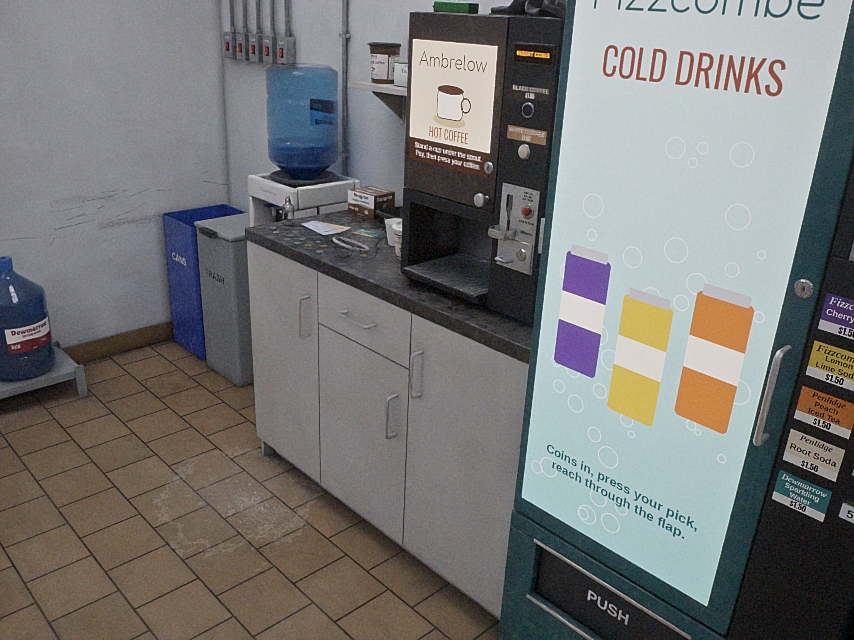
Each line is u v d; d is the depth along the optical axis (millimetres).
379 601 2189
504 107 1706
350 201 2727
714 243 1218
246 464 2810
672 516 1407
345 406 2329
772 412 1214
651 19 1203
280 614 2124
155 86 3353
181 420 3081
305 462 2600
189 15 3357
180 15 3329
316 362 2390
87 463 2765
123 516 2493
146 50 3275
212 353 3474
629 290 1358
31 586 2172
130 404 3182
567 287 1460
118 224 3435
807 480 1197
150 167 3456
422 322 1963
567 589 1692
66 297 3372
